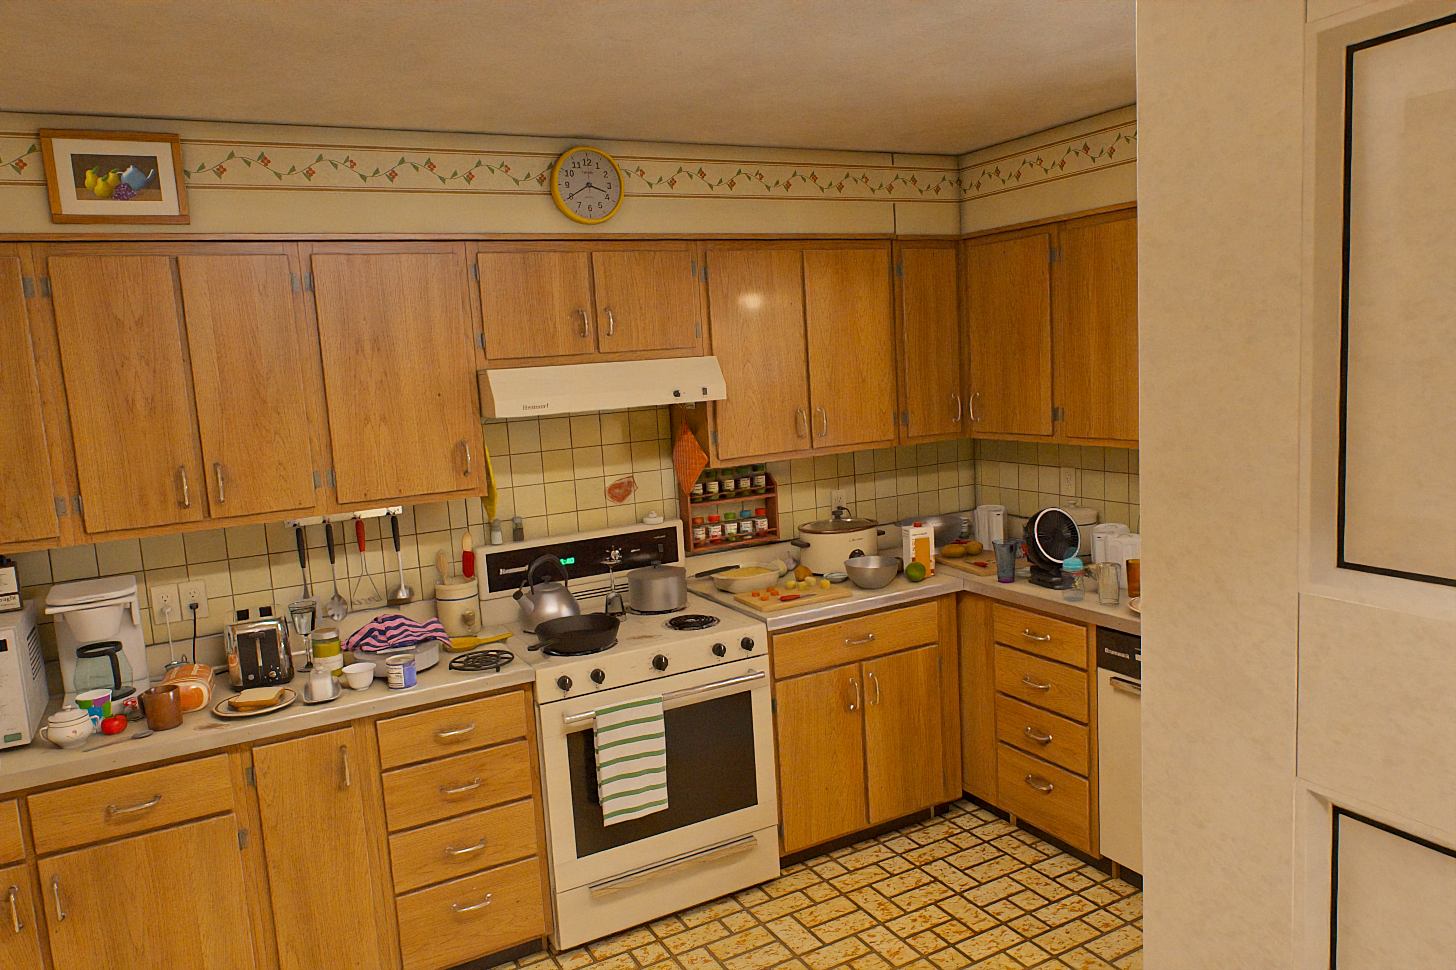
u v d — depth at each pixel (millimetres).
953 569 3732
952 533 3966
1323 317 540
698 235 3300
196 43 2024
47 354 2523
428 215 2901
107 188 2518
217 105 2484
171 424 2648
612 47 2215
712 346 3380
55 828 2348
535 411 2966
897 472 4181
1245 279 572
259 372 2736
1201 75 582
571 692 2905
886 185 3643
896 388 3791
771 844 3280
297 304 2781
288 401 2776
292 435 2788
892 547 4189
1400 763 524
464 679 2773
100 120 2510
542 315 3093
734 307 3404
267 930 2604
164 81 2263
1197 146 590
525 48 2185
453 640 3120
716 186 3323
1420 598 510
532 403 2960
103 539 2611
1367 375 525
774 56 2359
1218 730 622
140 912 2447
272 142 2695
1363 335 525
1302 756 573
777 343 3495
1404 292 499
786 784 3313
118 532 2626
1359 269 524
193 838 2488
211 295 2666
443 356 2963
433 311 2939
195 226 2627
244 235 2676
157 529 2667
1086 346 3368
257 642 2778
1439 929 518
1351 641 540
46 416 2531
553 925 2991
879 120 3106
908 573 3551
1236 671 605
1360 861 557
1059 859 3398
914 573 3535
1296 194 539
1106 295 3272
